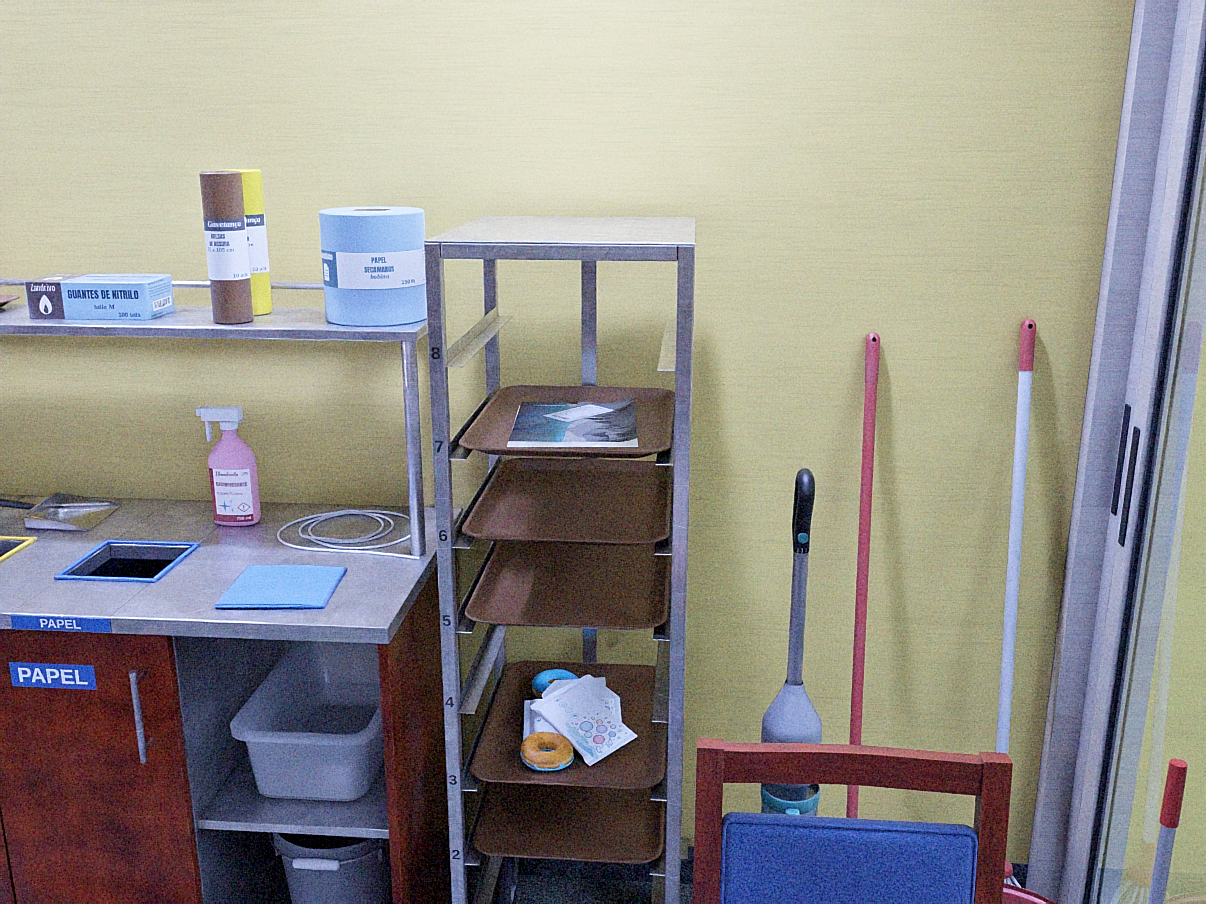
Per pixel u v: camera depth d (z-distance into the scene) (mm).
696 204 2173
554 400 2166
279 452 2389
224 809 2035
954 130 2095
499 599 1997
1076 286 2154
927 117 2093
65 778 1968
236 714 2166
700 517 2349
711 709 2470
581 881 2601
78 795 1975
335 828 1984
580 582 2072
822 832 1501
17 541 2194
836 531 2332
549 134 2160
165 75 2191
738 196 2162
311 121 2192
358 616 1857
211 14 2152
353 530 2252
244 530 2251
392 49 2141
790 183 2147
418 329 2009
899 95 2087
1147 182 2051
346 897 2174
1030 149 2093
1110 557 2215
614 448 1844
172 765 1941
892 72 2077
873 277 2182
